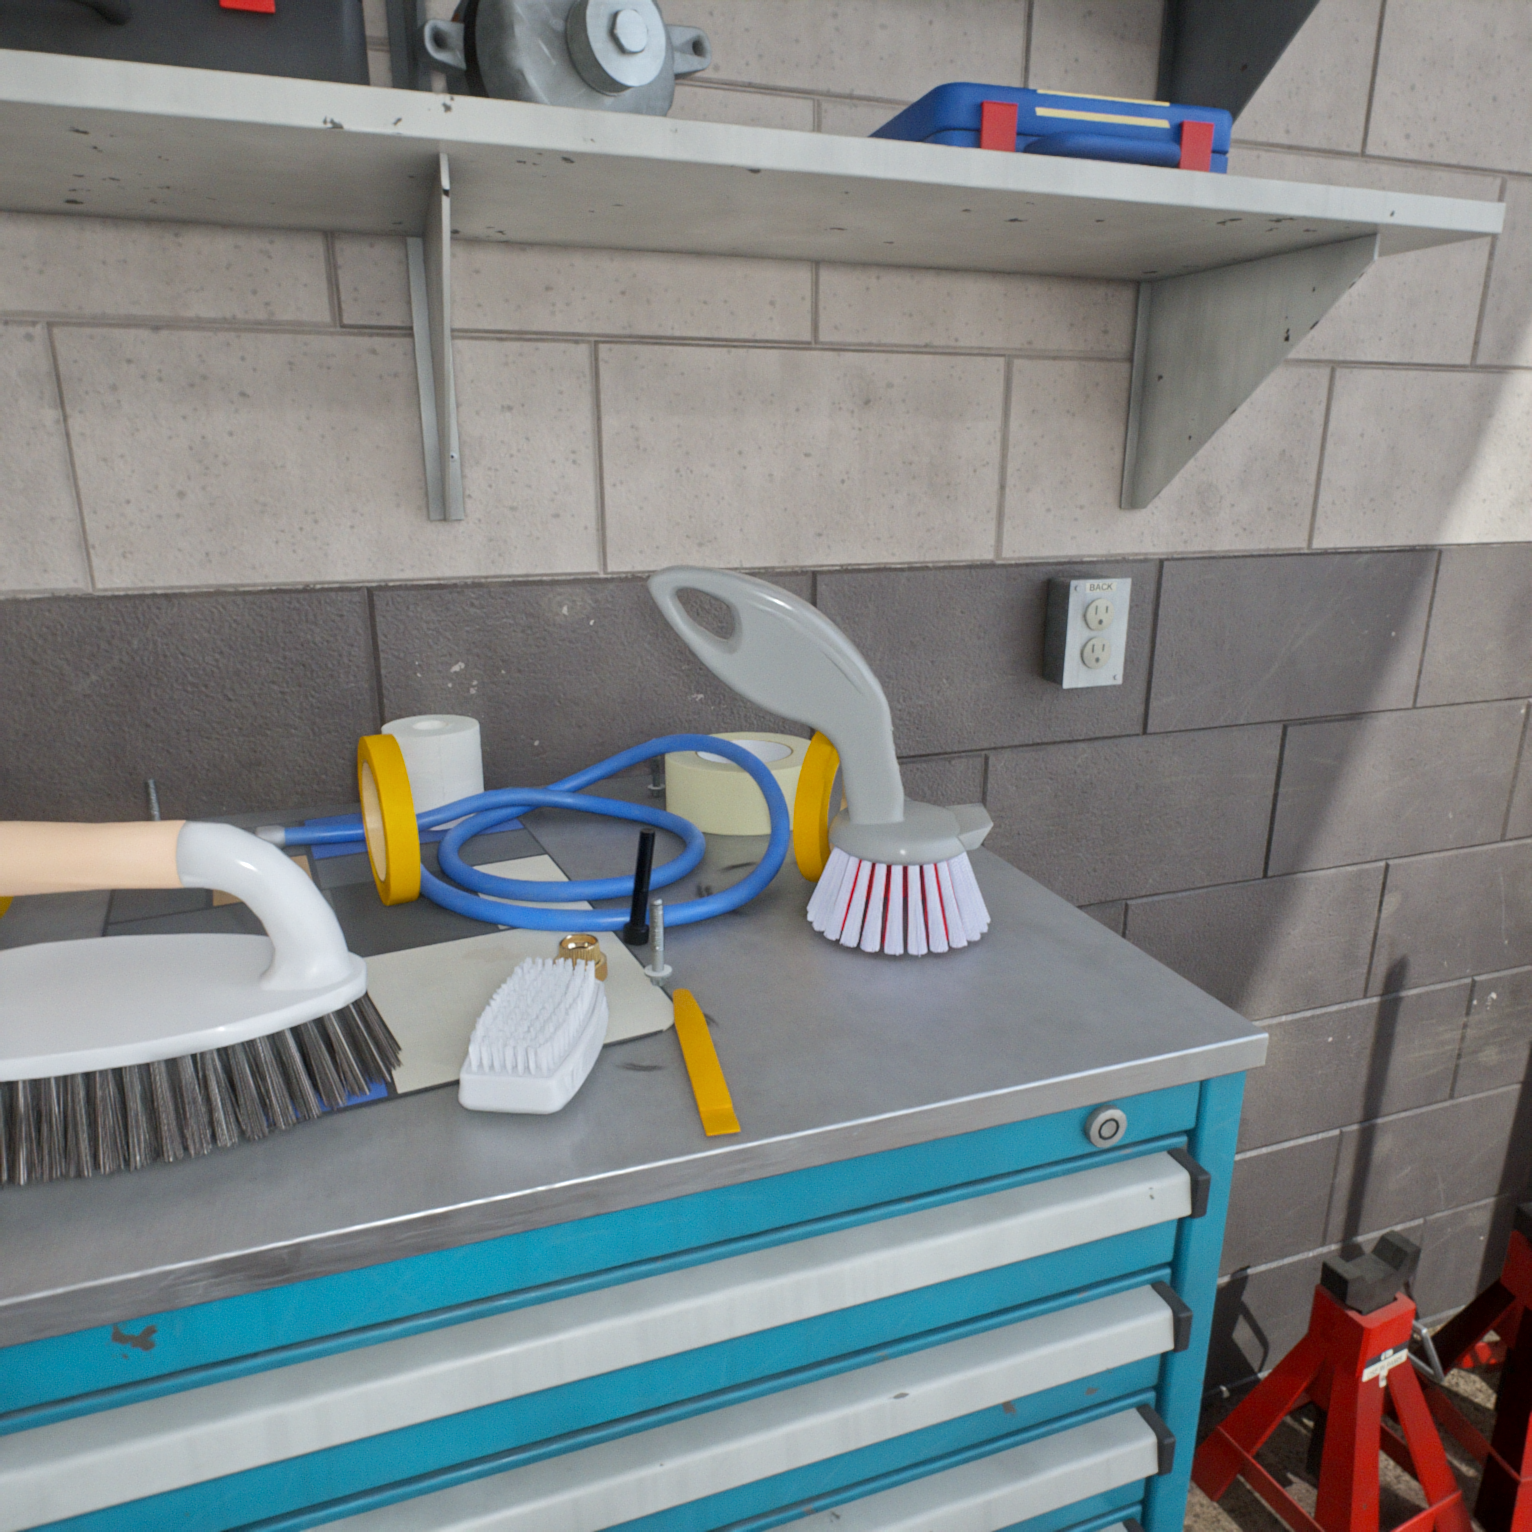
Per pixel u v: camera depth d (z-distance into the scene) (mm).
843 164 654
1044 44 975
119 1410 413
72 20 549
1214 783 1270
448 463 829
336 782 941
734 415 971
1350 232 824
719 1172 465
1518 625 1367
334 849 803
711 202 729
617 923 660
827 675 627
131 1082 447
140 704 875
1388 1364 1317
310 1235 412
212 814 915
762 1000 588
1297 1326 1595
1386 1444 1441
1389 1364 1318
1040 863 1216
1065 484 1099
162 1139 450
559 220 787
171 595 864
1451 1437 1527
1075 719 1180
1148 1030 558
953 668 1114
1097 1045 544
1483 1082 1589
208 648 881
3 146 598
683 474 969
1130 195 721
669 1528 522
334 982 493
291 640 899
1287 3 887
